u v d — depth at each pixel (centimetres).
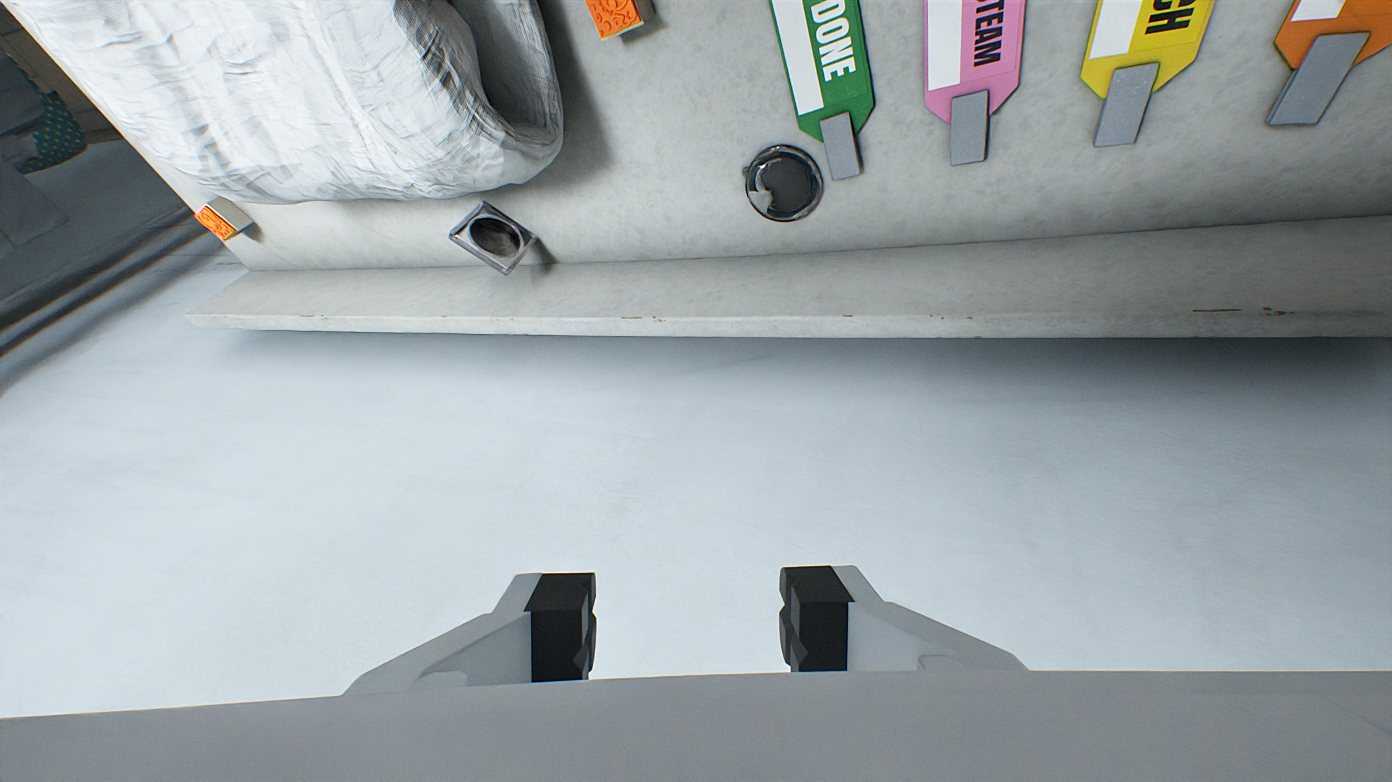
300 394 53.5
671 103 37.8
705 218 43.0
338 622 34.4
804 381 39.8
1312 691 6.2
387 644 32.5
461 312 47.8
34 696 35.8
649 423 40.3
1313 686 6.4
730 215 42.2
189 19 37.8
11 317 83.7
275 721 5.7
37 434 58.5
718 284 42.1
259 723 5.6
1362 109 29.2
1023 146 33.9
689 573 31.2
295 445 48.0
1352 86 28.7
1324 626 23.7
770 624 28.2
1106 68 30.2
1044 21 29.9
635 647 29.0
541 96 36.4
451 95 32.0
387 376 52.5
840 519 31.4
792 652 10.3
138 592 40.0
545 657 9.5
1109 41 29.5
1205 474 29.0
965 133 33.5
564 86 39.1
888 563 29.1
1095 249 35.1
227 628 36.0
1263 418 30.4
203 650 35.3
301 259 60.6
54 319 79.8
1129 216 35.1
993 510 29.9
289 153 41.7
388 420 47.6
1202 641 24.1
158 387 60.2
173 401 57.5
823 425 36.5
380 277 56.2
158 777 5.0
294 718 5.7
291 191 44.6
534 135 36.0
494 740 5.3
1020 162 34.5
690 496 34.9
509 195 46.9
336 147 41.3
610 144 41.1
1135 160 33.0
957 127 33.5
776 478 34.4
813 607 9.7
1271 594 24.8
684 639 28.7
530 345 51.0
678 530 33.3
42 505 49.7
